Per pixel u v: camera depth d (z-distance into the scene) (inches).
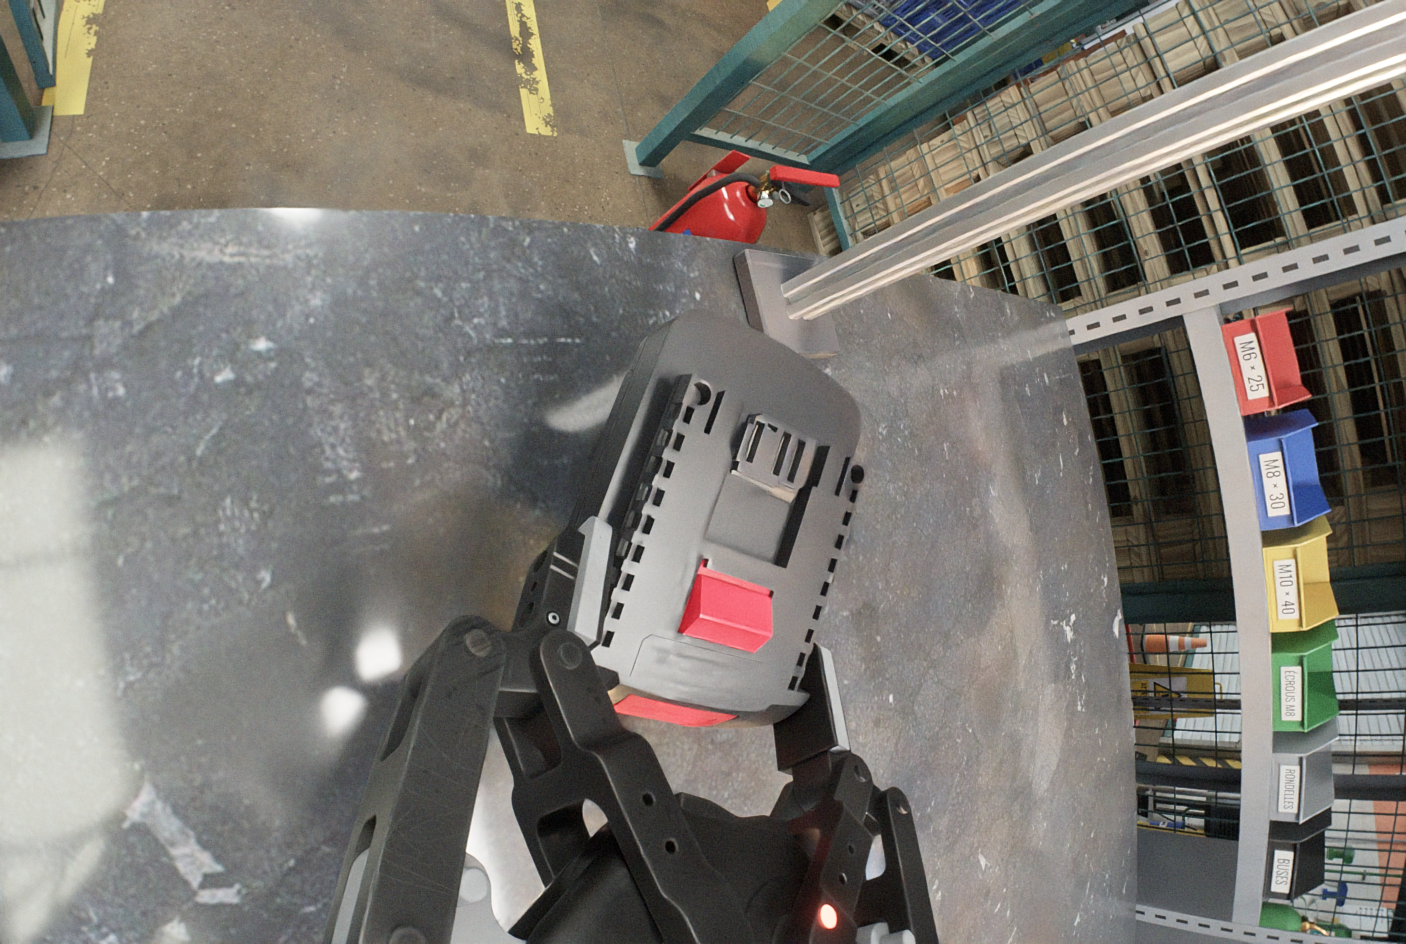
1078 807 19.89
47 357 4.46
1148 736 136.93
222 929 4.51
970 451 17.08
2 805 3.33
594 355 9.34
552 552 4.99
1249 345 22.97
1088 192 7.37
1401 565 26.50
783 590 6.08
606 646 5.18
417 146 37.53
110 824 4.08
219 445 5.71
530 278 8.80
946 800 13.63
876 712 12.30
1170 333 38.94
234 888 4.75
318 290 6.72
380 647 6.56
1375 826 79.40
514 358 8.43
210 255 5.83
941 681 14.16
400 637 6.75
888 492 13.85
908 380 15.37
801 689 6.43
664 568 5.41
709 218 35.96
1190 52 31.87
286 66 31.49
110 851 3.99
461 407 7.80
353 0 34.94
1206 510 38.70
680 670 5.49
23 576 4.03
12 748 3.58
